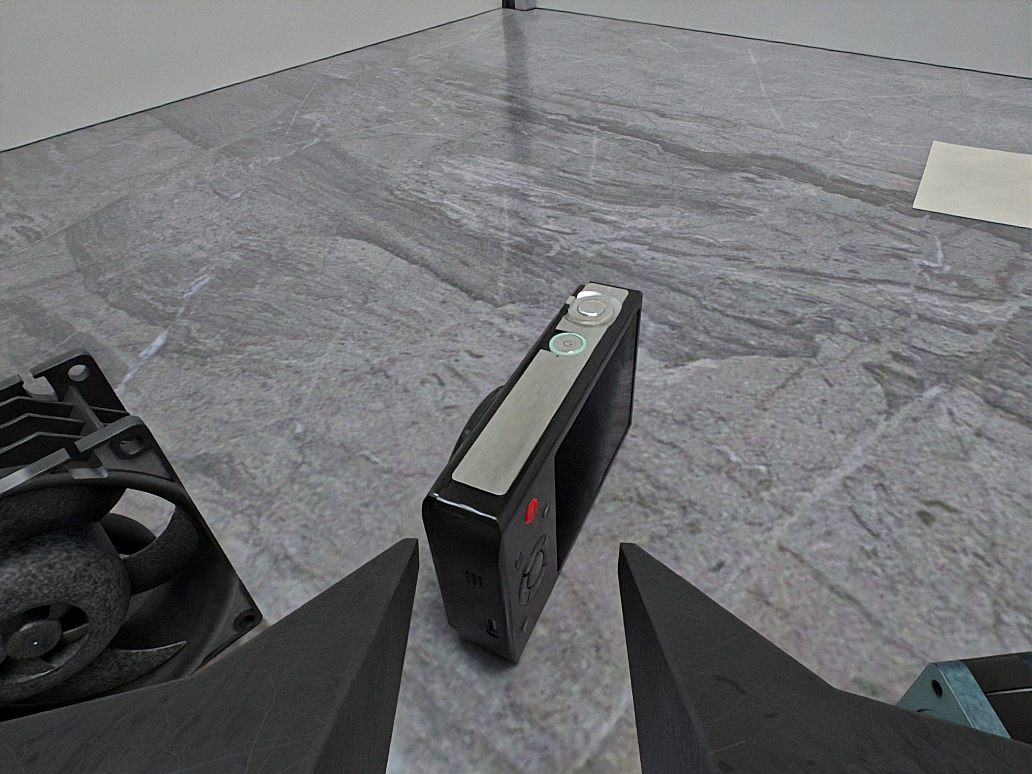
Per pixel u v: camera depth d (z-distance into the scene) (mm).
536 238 345
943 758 58
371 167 429
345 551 201
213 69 573
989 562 187
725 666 73
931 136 420
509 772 152
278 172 431
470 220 364
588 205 371
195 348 286
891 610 177
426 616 183
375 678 79
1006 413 231
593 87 531
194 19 546
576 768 152
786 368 255
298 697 65
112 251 359
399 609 94
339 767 64
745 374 254
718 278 306
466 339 280
